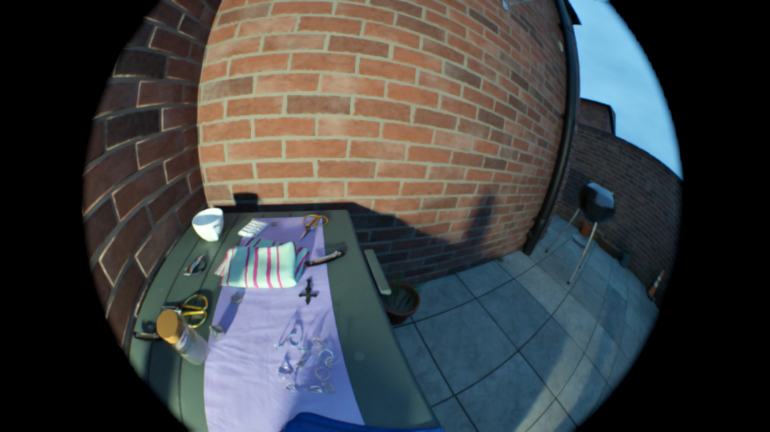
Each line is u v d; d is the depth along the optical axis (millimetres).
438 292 1032
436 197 844
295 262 329
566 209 2341
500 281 1113
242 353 151
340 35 444
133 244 118
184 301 170
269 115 493
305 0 334
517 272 1193
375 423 106
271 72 432
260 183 572
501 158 890
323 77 496
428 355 648
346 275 351
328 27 416
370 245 839
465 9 474
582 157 1927
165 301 139
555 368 380
